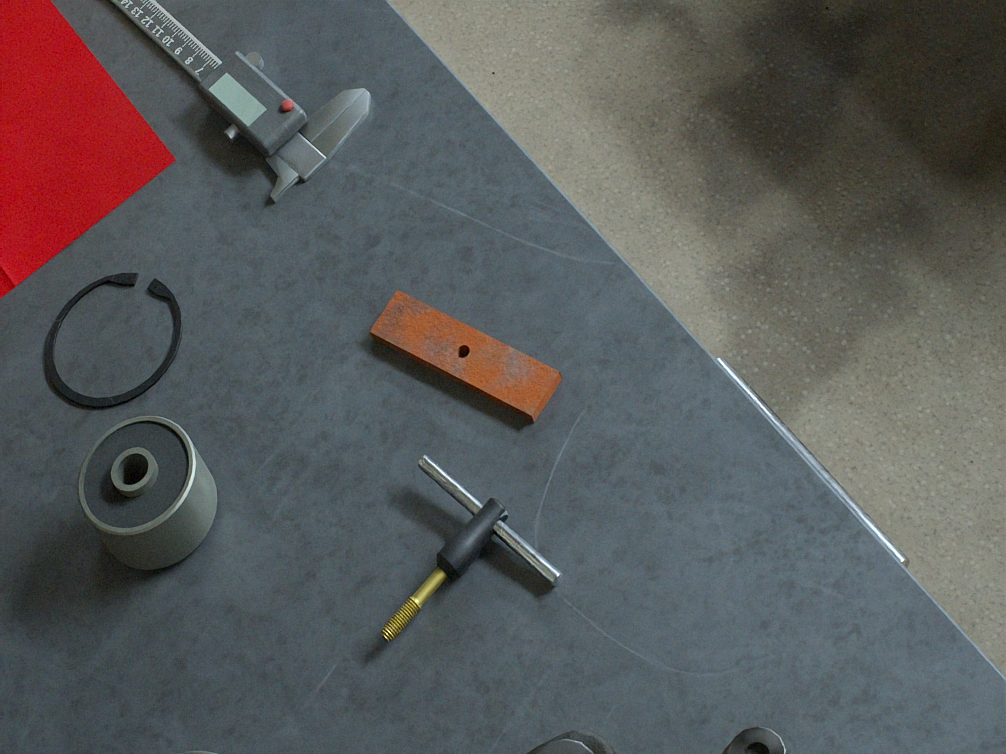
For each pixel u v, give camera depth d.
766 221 2.320
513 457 1.210
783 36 2.419
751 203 2.334
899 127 2.336
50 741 1.194
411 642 1.174
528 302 1.251
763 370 2.243
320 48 1.365
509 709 1.145
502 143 1.304
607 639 1.151
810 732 1.105
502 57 2.488
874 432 2.187
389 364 1.253
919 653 1.111
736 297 2.287
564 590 1.168
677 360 1.214
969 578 2.098
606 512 1.183
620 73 2.444
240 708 1.178
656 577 1.160
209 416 1.264
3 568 1.248
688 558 1.161
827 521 1.153
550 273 1.257
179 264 1.315
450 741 1.144
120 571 1.231
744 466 1.177
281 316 1.283
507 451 1.212
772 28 2.427
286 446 1.244
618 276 1.246
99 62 1.397
